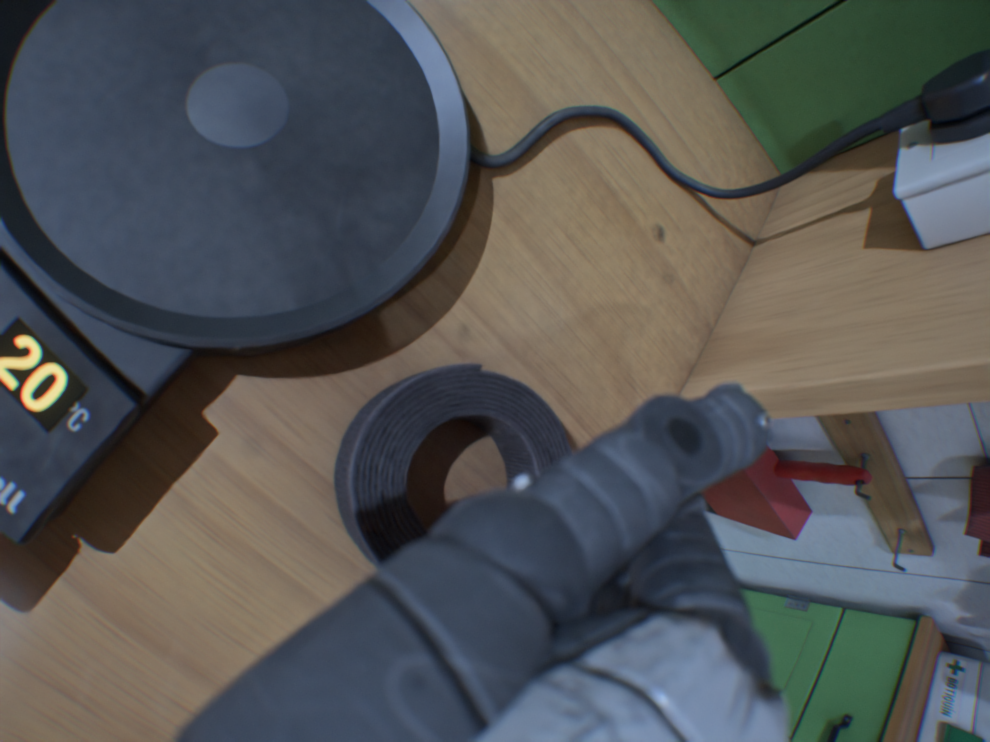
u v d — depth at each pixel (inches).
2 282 4.66
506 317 8.90
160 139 5.92
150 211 5.81
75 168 5.38
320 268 6.79
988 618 22.88
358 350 7.64
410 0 8.76
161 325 5.61
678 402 3.32
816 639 30.81
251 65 6.56
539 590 2.22
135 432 6.08
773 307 10.22
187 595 6.12
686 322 11.07
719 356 10.50
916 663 24.08
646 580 2.94
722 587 2.59
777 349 9.20
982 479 15.47
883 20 9.19
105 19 5.61
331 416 7.34
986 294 6.02
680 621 2.15
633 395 10.07
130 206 5.70
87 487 5.71
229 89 6.39
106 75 5.60
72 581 5.45
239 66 6.48
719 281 11.84
